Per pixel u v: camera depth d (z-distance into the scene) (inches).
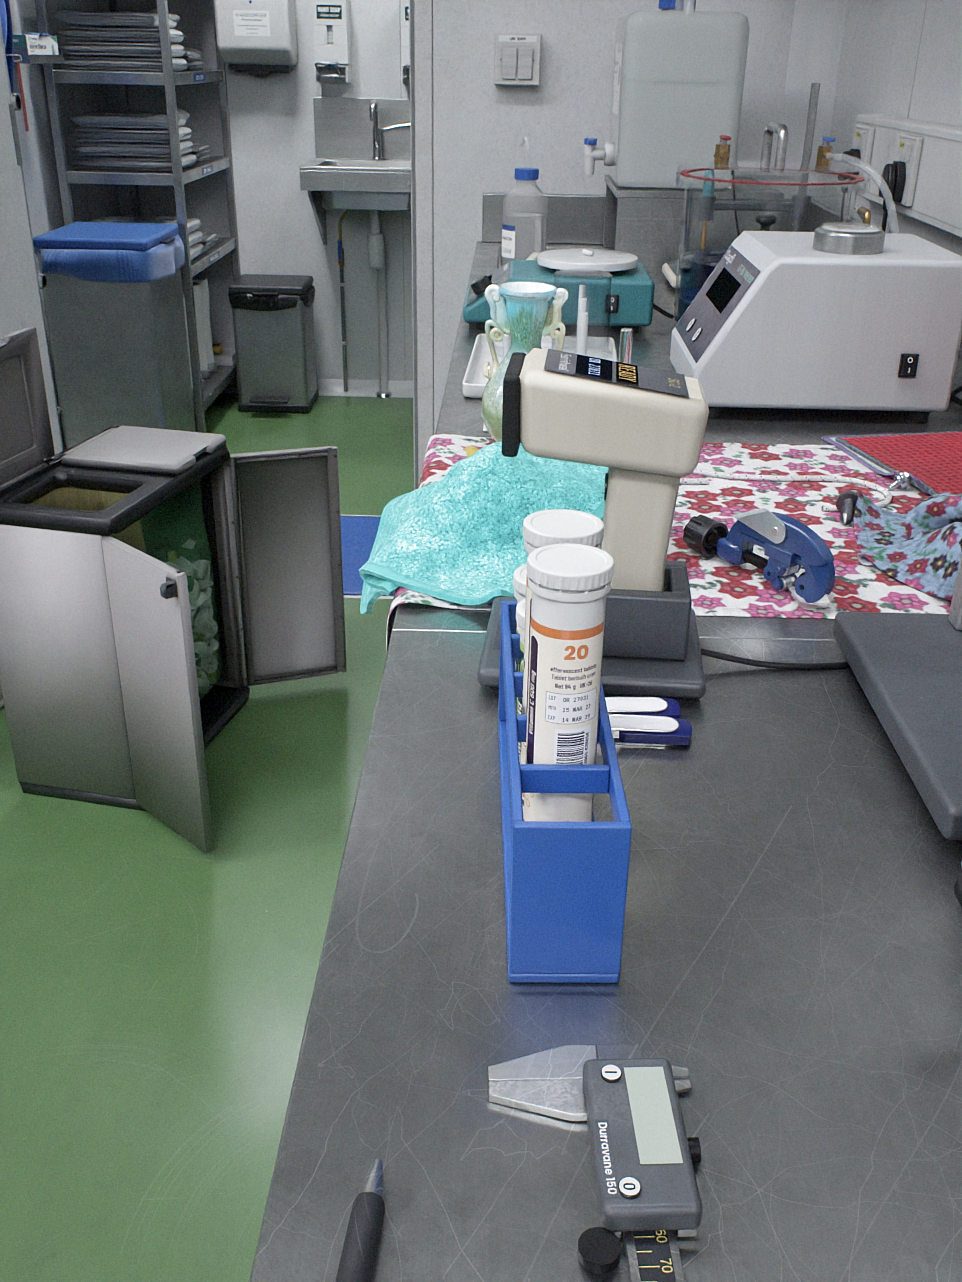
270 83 168.05
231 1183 56.26
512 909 18.05
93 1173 56.65
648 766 24.49
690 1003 18.38
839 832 22.52
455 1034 17.71
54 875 76.87
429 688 27.34
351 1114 16.35
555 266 62.20
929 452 43.79
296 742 92.14
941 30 66.16
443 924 19.94
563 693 18.55
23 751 83.39
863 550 35.23
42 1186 55.97
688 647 28.05
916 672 26.24
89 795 83.74
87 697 80.02
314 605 97.40
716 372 47.18
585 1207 15.10
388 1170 15.54
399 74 167.20
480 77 90.52
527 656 20.41
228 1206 55.15
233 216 174.42
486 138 92.36
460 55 89.89
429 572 32.23
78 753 82.29
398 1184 15.35
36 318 97.36
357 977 18.76
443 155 92.96
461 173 93.50
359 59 166.48
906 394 47.40
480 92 90.96
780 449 44.50
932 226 66.67
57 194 151.68
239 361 172.62
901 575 33.28
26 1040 64.12
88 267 134.22
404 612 31.03
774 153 92.40
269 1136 58.72
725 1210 15.10
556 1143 15.97
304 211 175.39
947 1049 17.63
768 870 21.42
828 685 27.81
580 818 19.71
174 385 147.06
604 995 18.50
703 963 19.19
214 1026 65.24
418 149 92.66
